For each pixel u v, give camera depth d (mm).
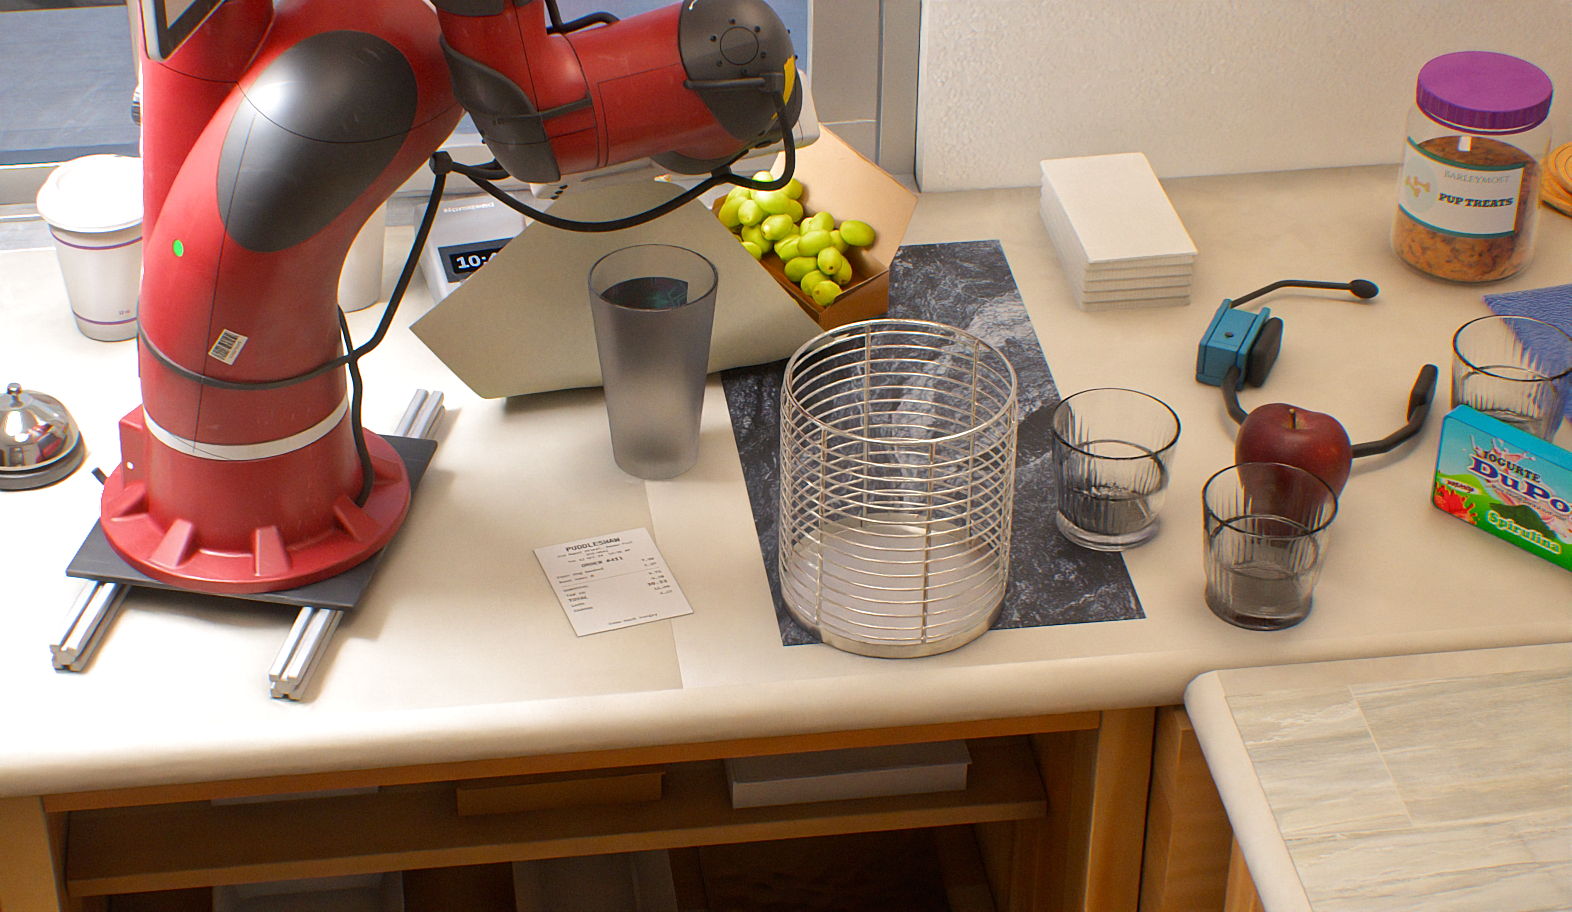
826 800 2469
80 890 2405
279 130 1957
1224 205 2597
